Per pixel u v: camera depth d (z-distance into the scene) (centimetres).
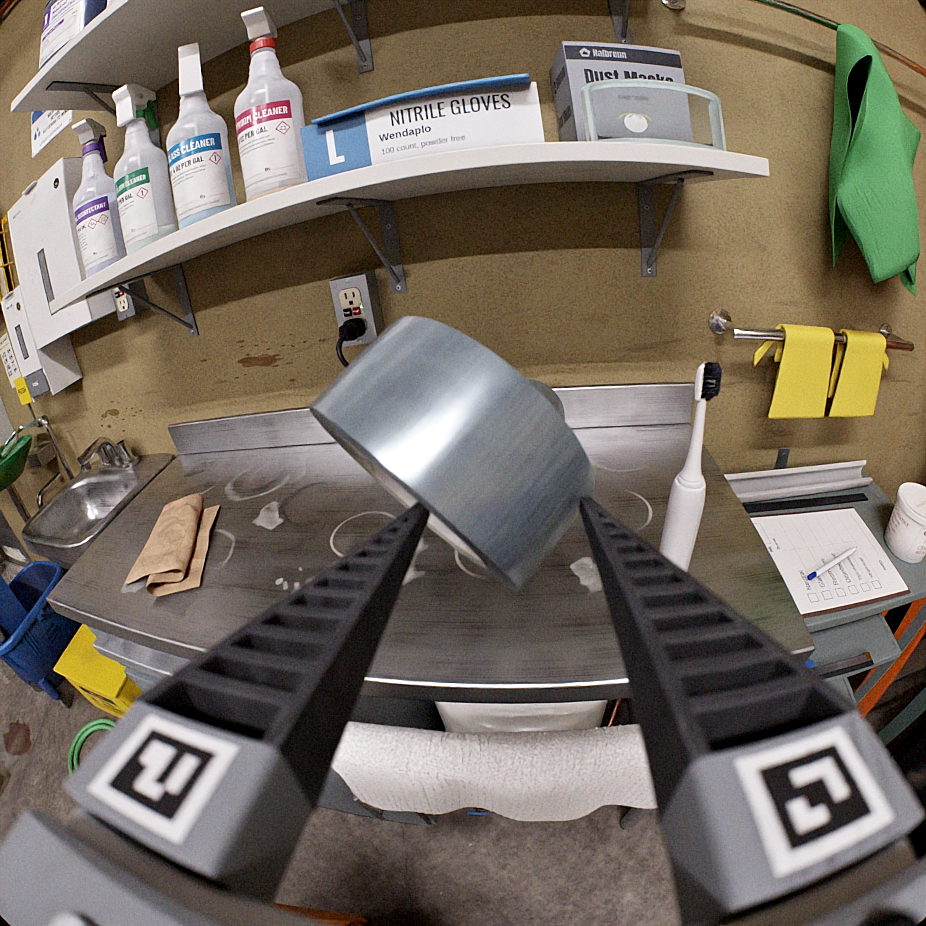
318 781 5.5
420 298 66.1
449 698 34.6
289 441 76.0
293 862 72.6
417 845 78.9
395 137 33.5
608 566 10.1
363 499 58.9
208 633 39.6
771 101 39.7
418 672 34.8
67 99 30.8
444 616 40.1
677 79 33.8
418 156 33.8
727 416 69.8
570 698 32.9
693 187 51.1
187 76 32.5
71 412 86.8
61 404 85.9
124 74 34.4
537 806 30.2
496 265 62.2
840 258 50.6
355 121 32.8
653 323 63.6
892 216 30.7
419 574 45.5
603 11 37.5
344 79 47.5
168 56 36.2
